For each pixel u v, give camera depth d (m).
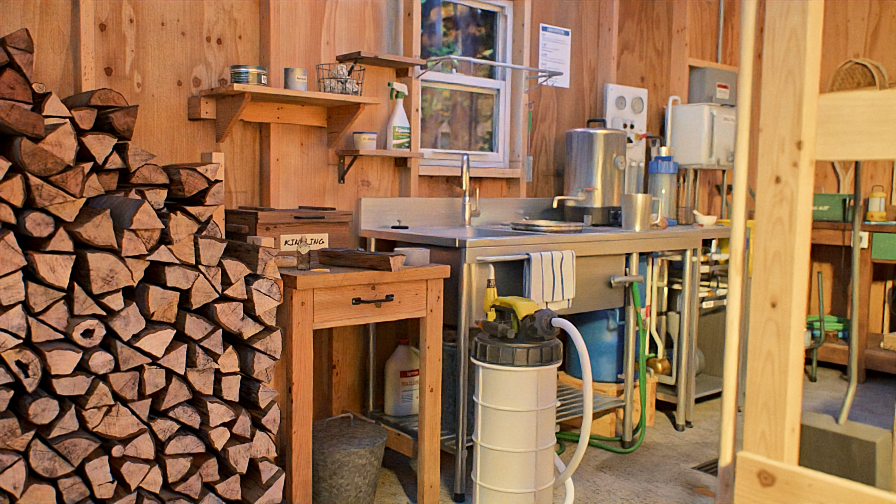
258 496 2.066
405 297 2.440
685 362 3.486
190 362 1.943
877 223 4.349
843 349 4.510
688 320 3.473
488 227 3.297
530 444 2.318
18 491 1.692
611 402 3.253
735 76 4.635
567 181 3.593
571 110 3.920
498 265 2.737
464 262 2.610
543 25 3.745
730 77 4.602
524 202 3.598
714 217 3.750
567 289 2.812
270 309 2.065
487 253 2.631
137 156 2.173
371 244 3.021
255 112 2.727
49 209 1.710
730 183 4.848
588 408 2.167
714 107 4.034
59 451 1.727
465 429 2.665
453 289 2.708
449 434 2.798
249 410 2.114
